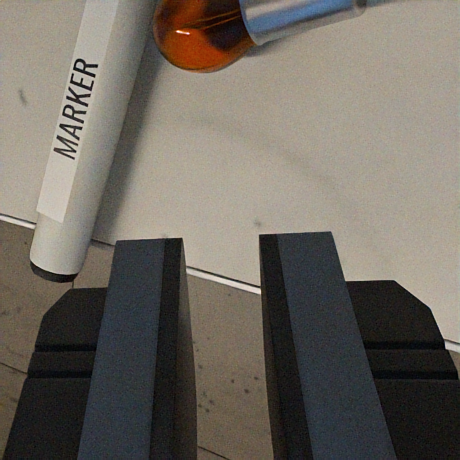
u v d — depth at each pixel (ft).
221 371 3.936
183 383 0.263
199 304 3.955
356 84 0.657
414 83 0.633
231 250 0.738
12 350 4.702
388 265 0.662
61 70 0.819
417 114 0.635
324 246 0.281
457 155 0.623
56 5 0.812
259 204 0.717
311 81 0.677
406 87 0.636
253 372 3.840
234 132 0.721
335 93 0.667
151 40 0.756
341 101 0.665
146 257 0.292
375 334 0.259
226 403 3.945
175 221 0.767
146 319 0.259
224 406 3.953
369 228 0.666
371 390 0.218
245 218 0.726
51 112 0.833
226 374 3.923
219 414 3.975
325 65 0.669
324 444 0.204
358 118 0.659
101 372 0.239
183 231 0.763
